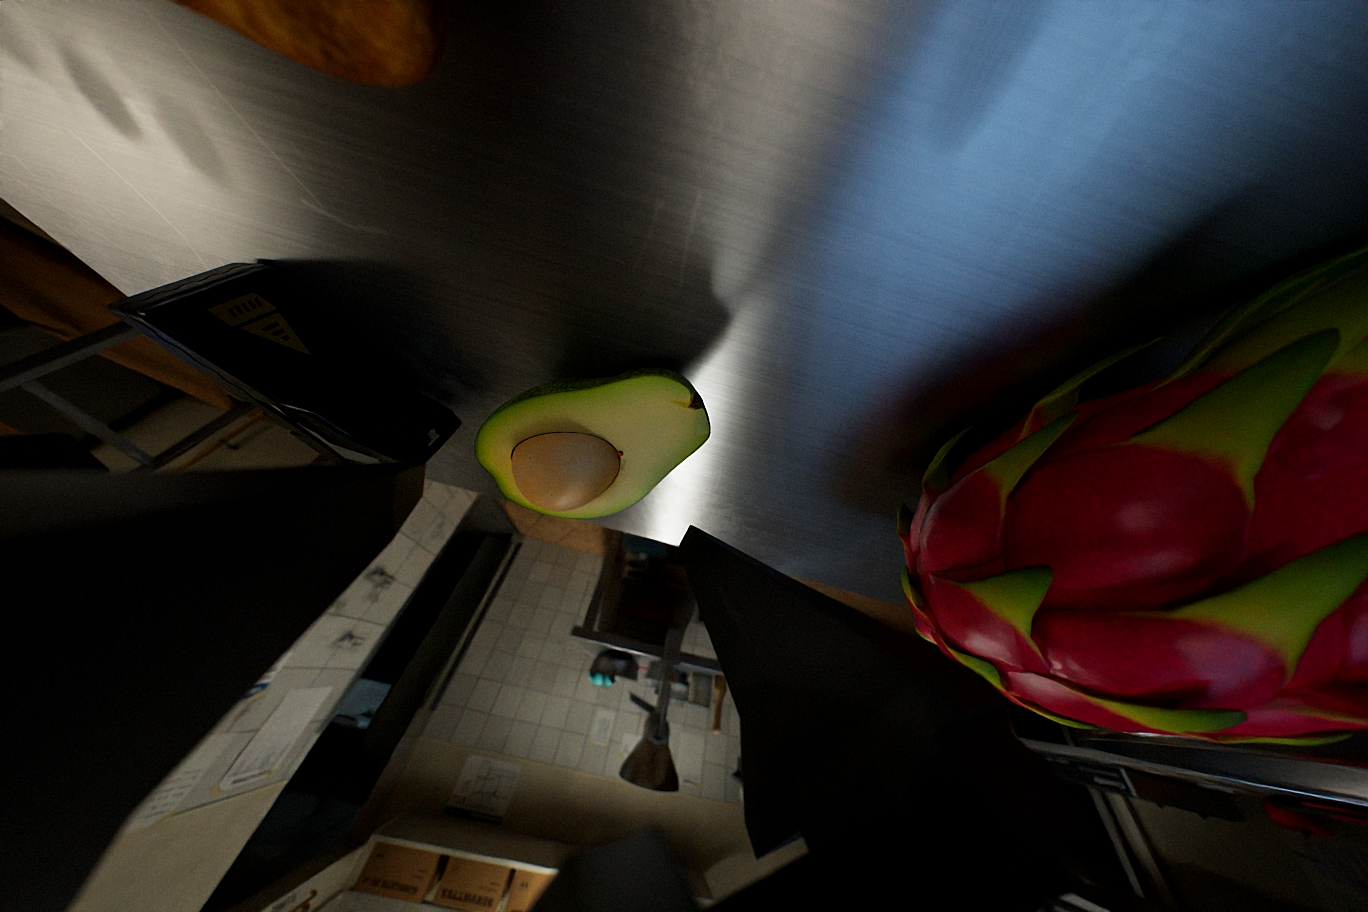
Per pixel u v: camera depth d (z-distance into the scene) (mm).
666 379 92
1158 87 53
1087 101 55
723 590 88
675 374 93
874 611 2806
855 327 94
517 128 72
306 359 118
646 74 62
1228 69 50
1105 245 69
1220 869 989
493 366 135
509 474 136
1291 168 57
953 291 82
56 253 661
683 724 2415
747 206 76
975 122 59
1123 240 68
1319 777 158
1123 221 66
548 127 71
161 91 79
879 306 88
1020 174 64
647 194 78
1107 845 2540
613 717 2350
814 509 177
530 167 78
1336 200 59
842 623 59
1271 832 930
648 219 82
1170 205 63
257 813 1149
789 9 54
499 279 103
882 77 57
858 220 74
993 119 59
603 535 2565
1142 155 59
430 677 2483
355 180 87
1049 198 65
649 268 91
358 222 97
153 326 92
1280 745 98
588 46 61
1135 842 1151
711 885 1976
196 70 75
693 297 96
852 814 52
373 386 137
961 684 50
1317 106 52
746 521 204
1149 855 1103
